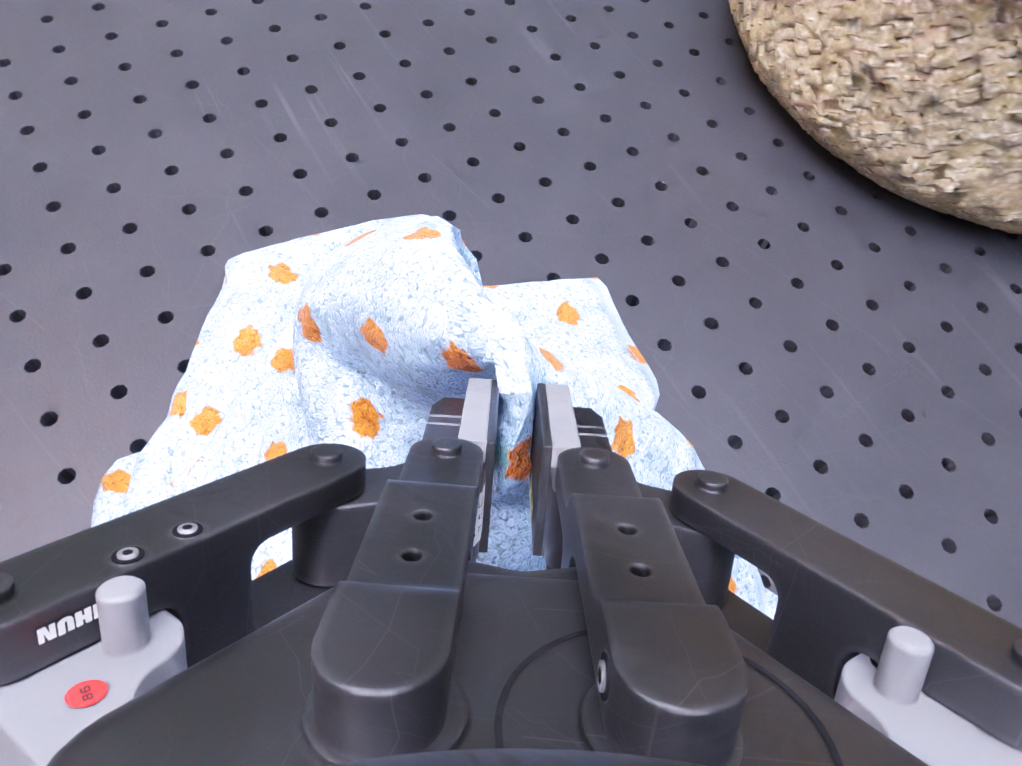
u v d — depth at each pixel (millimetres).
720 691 62
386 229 206
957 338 333
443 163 349
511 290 298
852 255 350
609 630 69
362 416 212
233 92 356
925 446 304
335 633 65
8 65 355
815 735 70
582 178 354
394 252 184
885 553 279
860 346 325
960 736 80
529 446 161
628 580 81
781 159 376
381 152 348
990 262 358
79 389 275
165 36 370
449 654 65
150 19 375
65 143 330
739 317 325
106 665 80
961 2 275
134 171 327
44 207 312
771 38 352
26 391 272
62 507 254
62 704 74
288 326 259
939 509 291
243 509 99
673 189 357
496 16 405
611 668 66
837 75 330
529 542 172
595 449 123
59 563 84
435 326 164
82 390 275
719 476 117
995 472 302
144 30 370
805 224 357
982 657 81
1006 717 78
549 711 70
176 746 62
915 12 288
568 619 84
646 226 344
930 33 289
